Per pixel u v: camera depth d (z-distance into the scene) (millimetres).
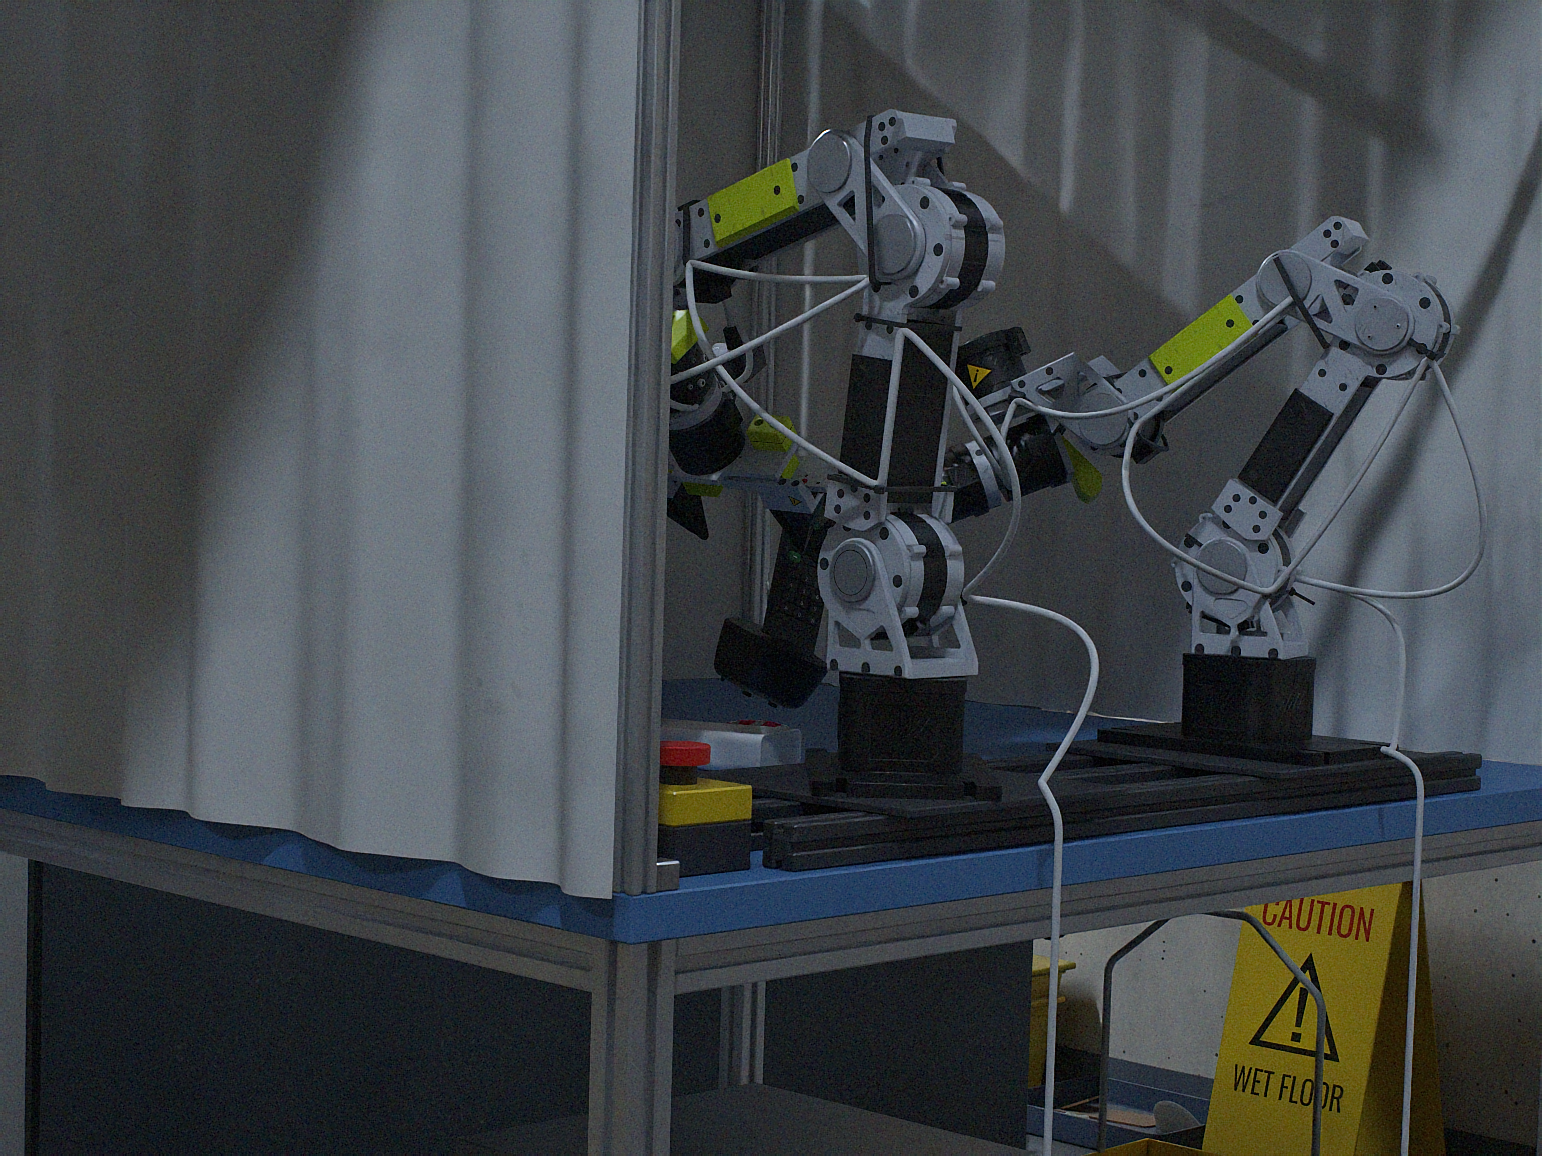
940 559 2040
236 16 1986
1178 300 2935
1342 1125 4498
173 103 2048
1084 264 3016
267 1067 3298
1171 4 2945
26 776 2225
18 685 2225
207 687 2010
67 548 2132
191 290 2044
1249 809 2197
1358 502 2781
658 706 1749
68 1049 3113
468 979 3499
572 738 1738
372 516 1877
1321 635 2827
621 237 1714
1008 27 3092
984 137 3125
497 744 1796
